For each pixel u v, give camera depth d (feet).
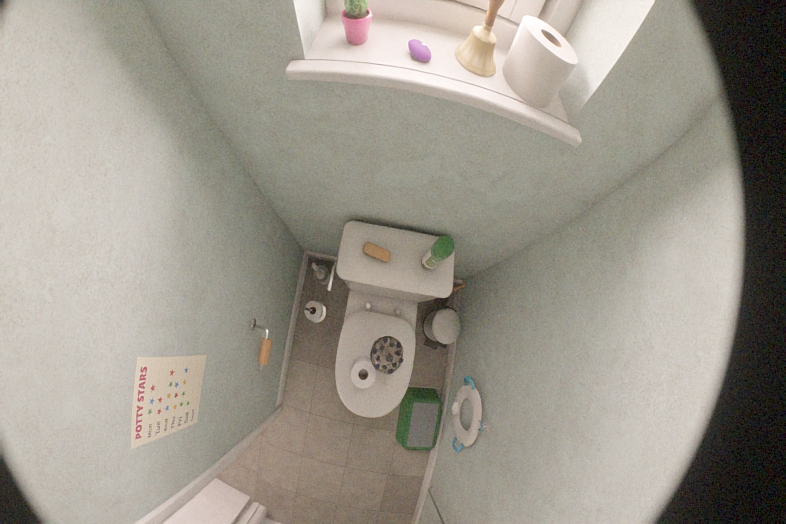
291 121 1.635
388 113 1.398
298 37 1.022
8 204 0.278
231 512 2.981
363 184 2.241
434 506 2.904
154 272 1.312
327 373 4.687
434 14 1.131
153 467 1.051
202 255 1.867
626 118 0.683
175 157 1.390
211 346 2.066
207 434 1.899
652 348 0.595
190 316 1.737
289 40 1.042
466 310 4.270
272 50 1.106
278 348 4.163
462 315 4.418
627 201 1.023
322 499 3.743
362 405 3.190
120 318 1.001
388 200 2.414
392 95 1.265
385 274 2.627
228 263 2.312
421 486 3.721
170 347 1.473
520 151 1.321
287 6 0.868
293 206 3.086
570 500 0.734
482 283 3.787
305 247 4.954
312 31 1.143
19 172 0.321
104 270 0.888
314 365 4.750
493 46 0.936
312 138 1.774
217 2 0.827
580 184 1.319
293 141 1.849
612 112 0.723
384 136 1.596
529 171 1.449
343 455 4.099
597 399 0.969
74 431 0.489
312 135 1.742
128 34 0.730
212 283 2.052
